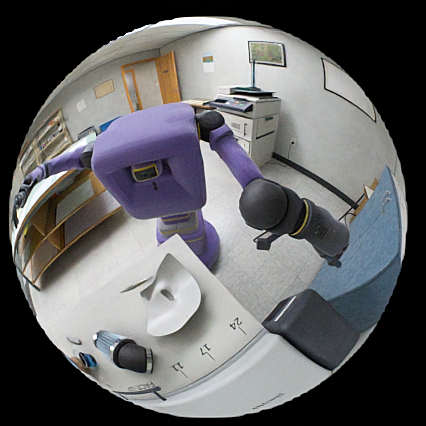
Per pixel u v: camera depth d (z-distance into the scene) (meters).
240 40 1.139
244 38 1.061
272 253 1.316
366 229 0.593
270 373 0.148
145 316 0.297
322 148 1.540
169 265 0.351
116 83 2.334
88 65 0.954
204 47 1.616
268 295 1.090
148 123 0.442
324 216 0.193
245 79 1.715
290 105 1.522
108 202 1.639
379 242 0.361
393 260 0.179
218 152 0.510
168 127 0.415
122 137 0.416
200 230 0.992
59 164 0.429
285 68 1.154
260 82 1.589
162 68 2.538
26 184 0.211
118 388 0.136
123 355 0.179
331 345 0.150
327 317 0.193
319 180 1.836
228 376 0.160
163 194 0.611
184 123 0.428
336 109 1.044
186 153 0.444
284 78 1.289
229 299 0.316
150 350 0.220
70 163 0.455
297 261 1.236
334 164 1.512
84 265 1.338
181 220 0.928
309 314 0.207
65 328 0.233
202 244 1.061
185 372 0.214
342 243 0.183
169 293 0.332
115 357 0.170
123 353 0.183
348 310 0.444
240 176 0.469
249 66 1.489
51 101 1.076
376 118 0.490
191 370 0.217
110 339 0.205
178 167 0.504
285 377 0.133
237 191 1.848
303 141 1.715
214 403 0.112
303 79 1.103
